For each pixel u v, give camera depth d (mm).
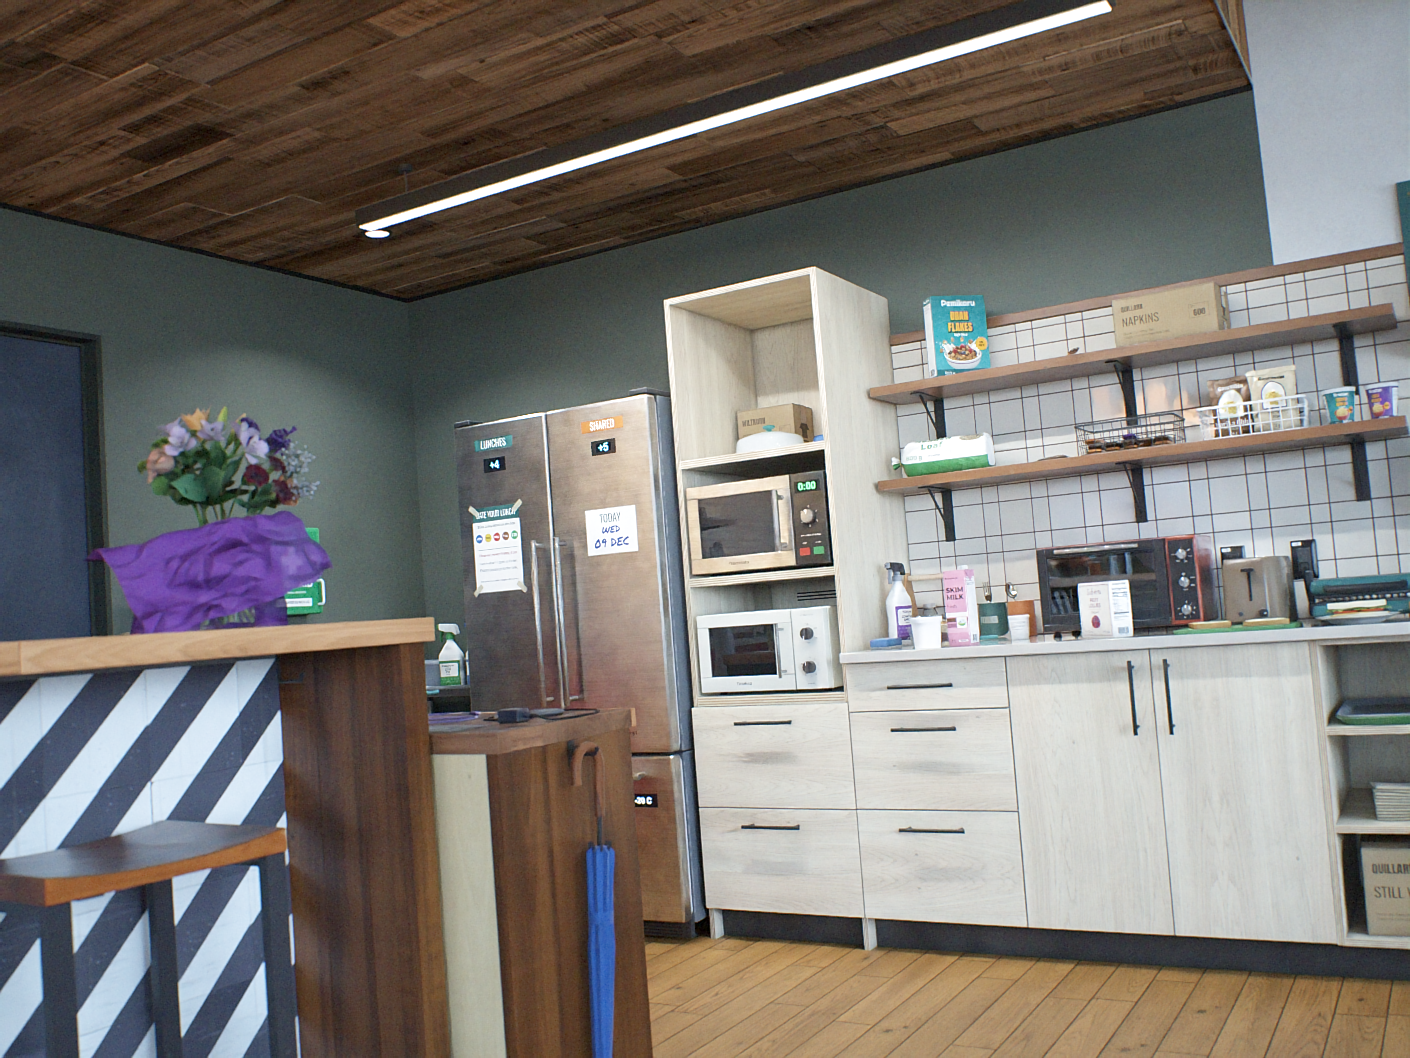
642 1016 2679
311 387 5099
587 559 4240
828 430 3919
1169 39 3468
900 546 4327
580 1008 2503
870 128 3985
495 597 4440
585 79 3461
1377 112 3667
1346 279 3698
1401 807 3139
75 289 4239
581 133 3854
